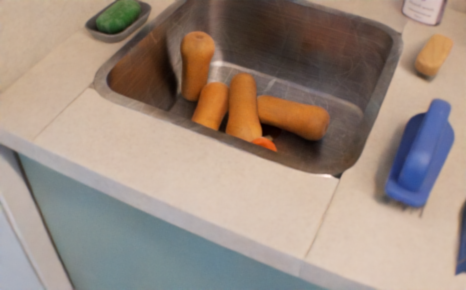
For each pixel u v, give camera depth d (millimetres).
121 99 669
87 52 745
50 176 738
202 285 742
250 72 985
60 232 866
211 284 726
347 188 576
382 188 577
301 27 883
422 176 506
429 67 697
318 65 914
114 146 611
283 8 876
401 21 837
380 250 517
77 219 793
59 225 847
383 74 726
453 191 576
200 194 564
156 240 712
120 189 582
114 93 677
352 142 626
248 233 529
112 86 729
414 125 601
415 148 510
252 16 914
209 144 619
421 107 680
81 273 957
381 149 621
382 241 525
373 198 566
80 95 676
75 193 735
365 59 863
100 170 583
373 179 586
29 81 695
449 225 541
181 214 556
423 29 823
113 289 931
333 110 916
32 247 863
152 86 836
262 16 904
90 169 585
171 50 858
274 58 947
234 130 802
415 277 494
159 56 828
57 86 688
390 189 531
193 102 920
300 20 875
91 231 798
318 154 838
